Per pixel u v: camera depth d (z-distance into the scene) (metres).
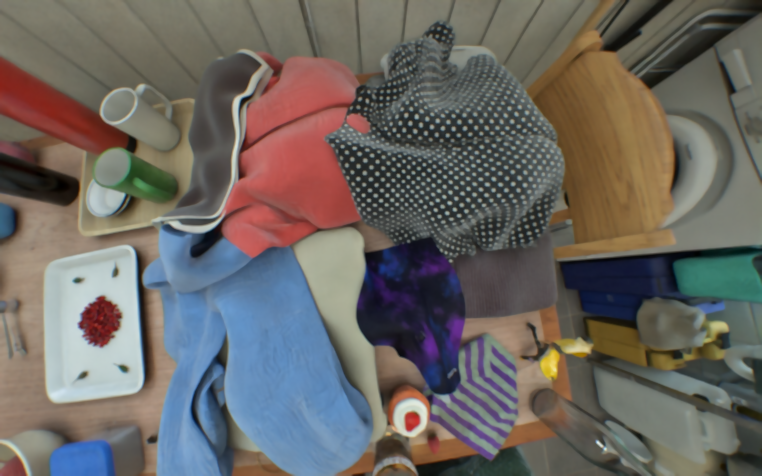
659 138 0.255
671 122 0.534
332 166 0.276
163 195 0.356
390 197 0.305
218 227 0.314
